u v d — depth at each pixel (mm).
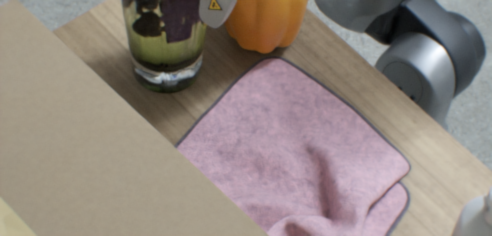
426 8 1358
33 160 775
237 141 1030
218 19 847
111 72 1081
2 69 818
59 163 775
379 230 993
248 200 980
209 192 767
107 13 1123
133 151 783
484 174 1034
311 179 1018
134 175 772
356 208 959
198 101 1067
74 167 773
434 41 1342
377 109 1070
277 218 984
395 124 1061
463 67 1353
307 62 1098
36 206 755
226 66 1091
